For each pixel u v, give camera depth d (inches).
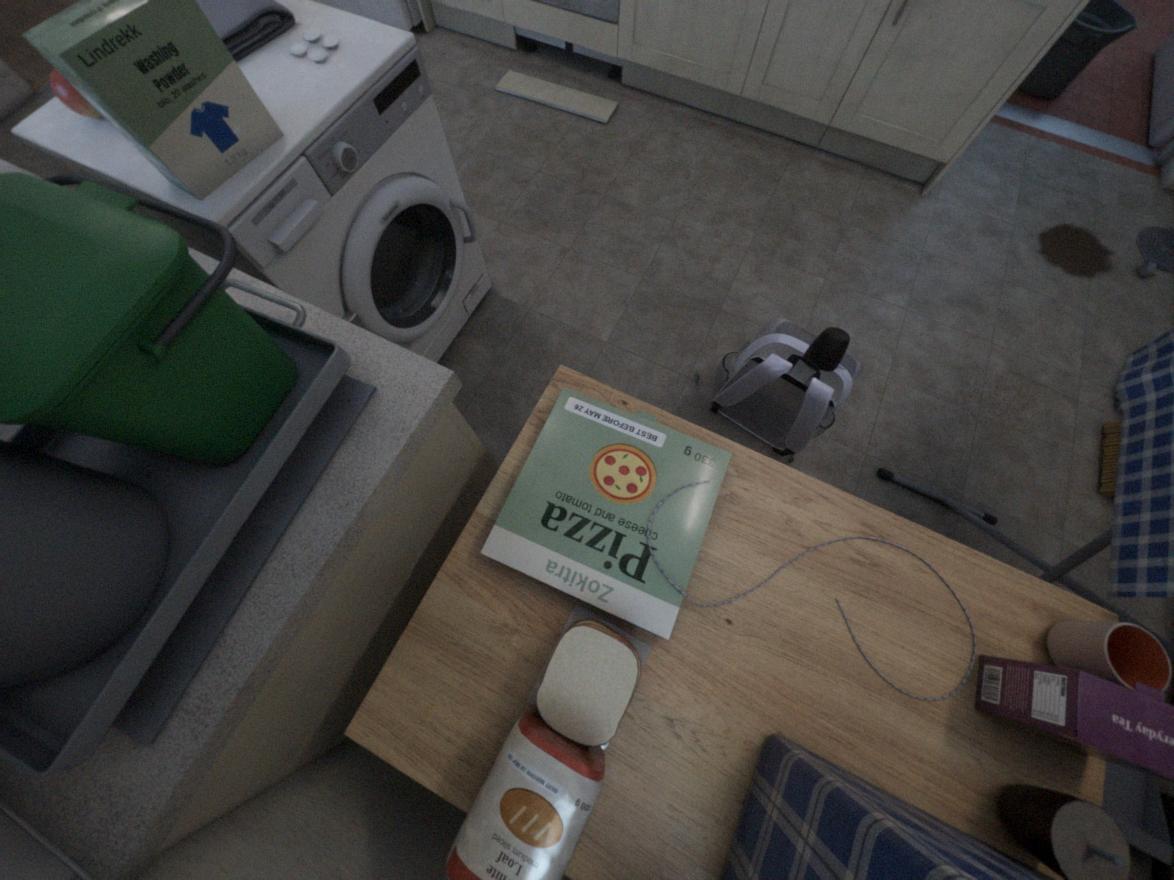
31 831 15.25
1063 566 34.27
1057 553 53.71
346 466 20.26
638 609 22.35
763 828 18.20
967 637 23.20
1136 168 77.24
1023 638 23.18
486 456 32.83
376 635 28.07
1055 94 82.95
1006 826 19.83
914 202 73.76
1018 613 23.62
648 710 22.01
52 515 13.26
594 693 19.64
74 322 11.63
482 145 77.92
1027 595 23.94
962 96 61.07
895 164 74.46
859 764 21.21
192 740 16.46
